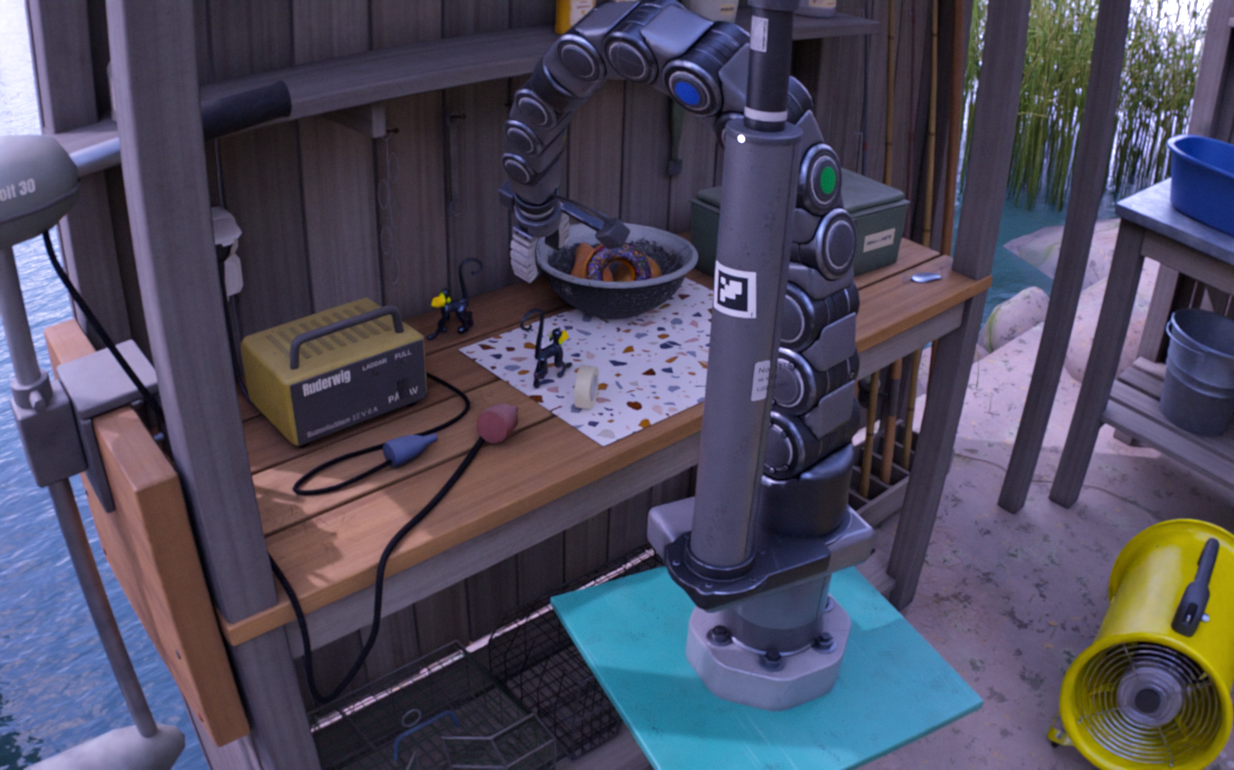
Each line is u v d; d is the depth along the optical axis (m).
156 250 0.743
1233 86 2.205
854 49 2.001
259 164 1.261
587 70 0.773
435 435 1.218
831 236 0.768
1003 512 2.477
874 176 2.238
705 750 0.902
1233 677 1.537
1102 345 2.262
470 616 1.925
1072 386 3.070
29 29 0.968
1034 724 1.845
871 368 1.622
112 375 0.970
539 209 1.036
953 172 2.217
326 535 1.075
